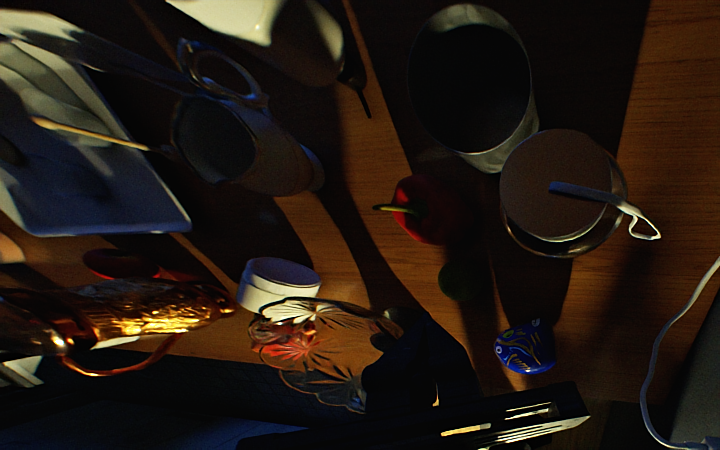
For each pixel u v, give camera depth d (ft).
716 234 0.932
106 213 1.266
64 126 0.787
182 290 1.237
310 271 1.253
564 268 1.085
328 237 1.170
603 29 0.703
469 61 0.693
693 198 0.883
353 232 1.138
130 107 0.993
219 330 1.642
